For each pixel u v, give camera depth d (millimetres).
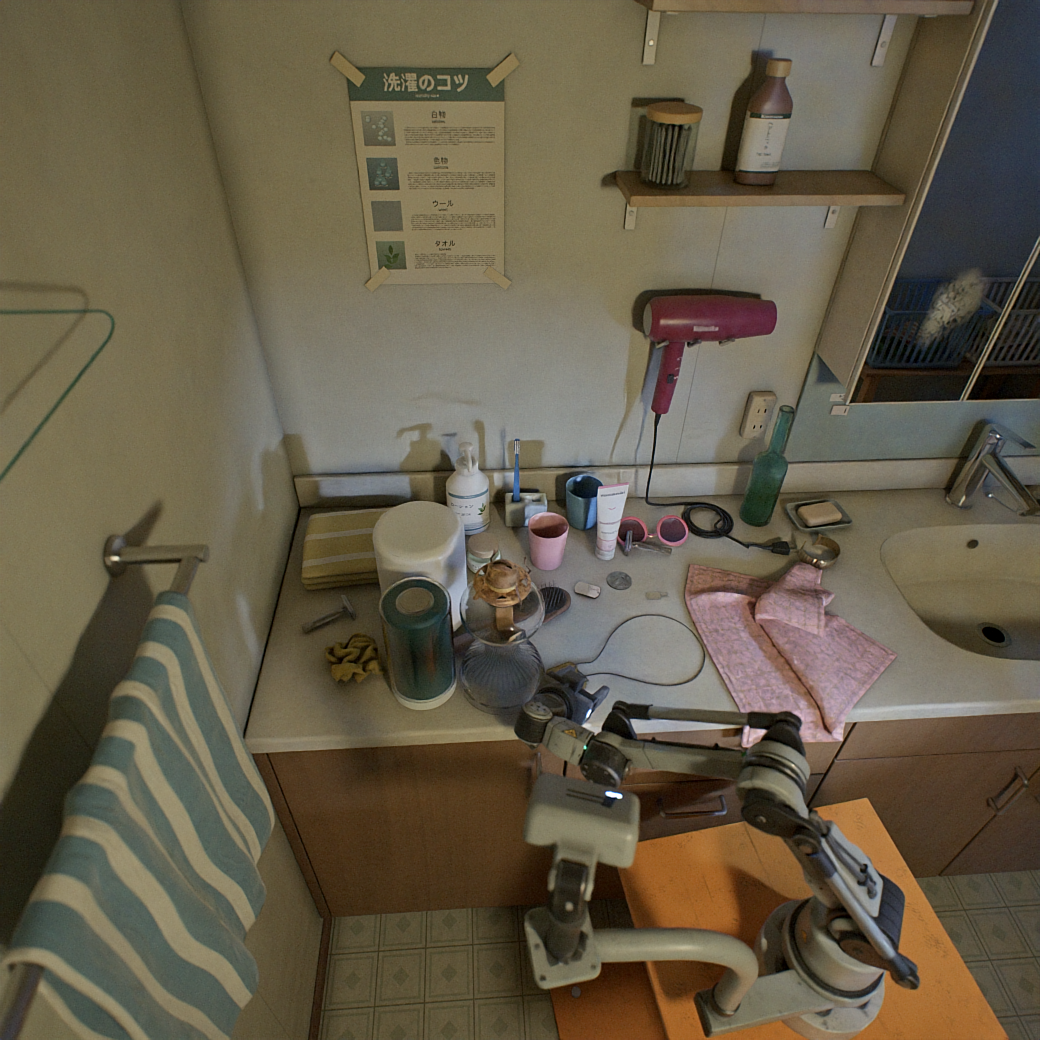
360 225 1081
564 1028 1407
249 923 781
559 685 940
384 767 1112
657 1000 873
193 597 871
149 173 787
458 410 1307
